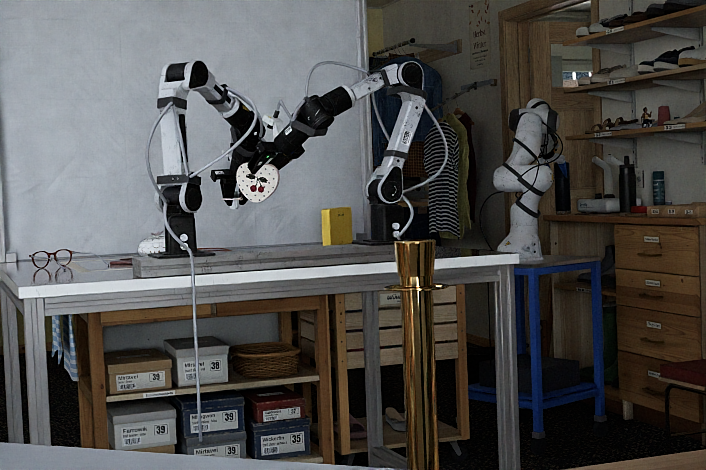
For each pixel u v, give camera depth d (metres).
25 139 3.231
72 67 3.276
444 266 2.647
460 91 7.243
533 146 4.520
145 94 3.354
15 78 3.215
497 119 6.767
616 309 5.246
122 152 3.333
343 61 3.586
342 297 3.992
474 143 7.087
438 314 4.126
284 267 2.515
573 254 5.388
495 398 4.430
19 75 3.220
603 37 5.081
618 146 5.361
